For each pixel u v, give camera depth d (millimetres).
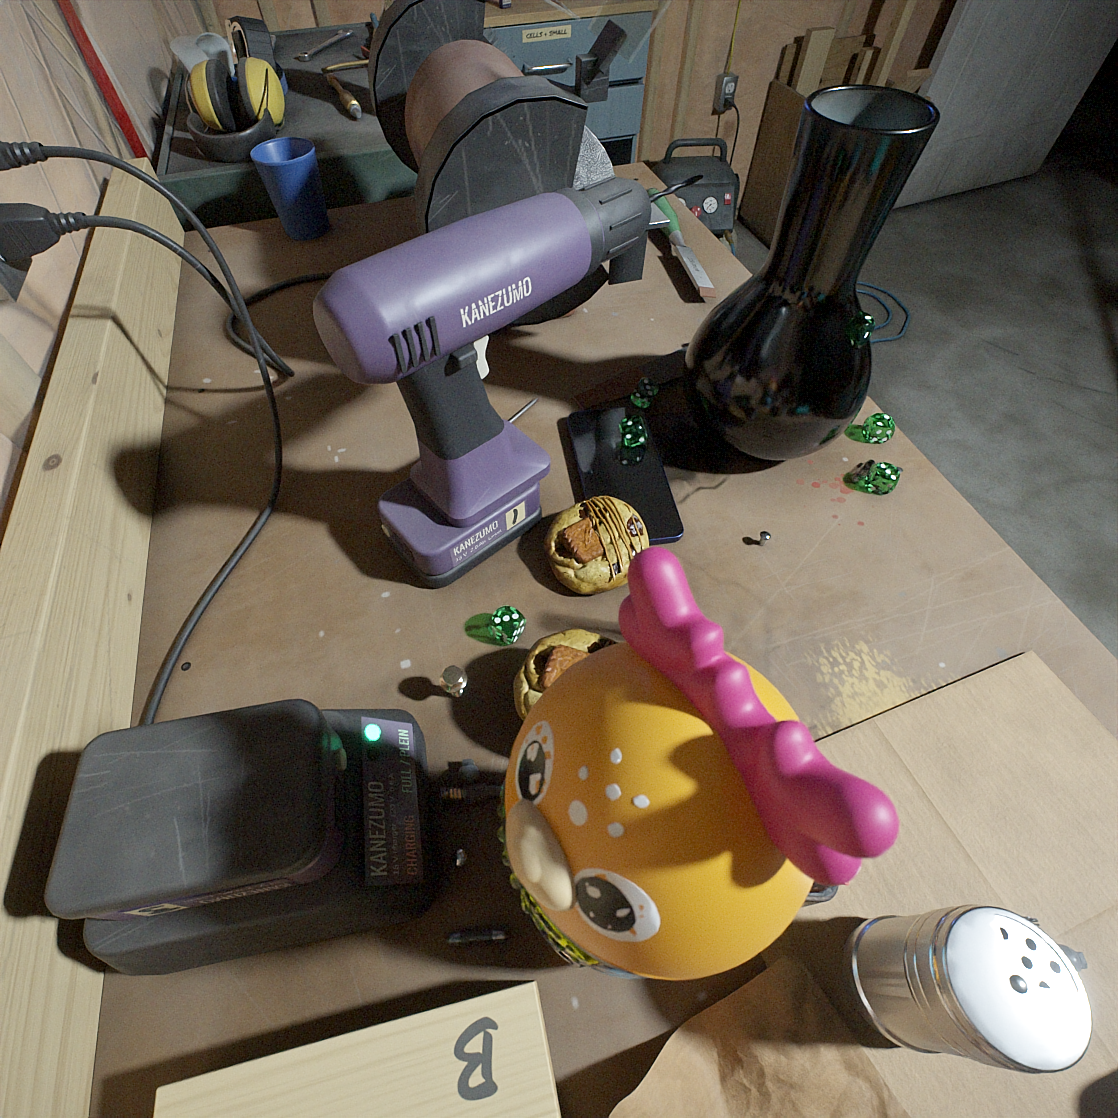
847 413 448
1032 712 379
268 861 241
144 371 546
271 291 682
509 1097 251
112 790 258
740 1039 280
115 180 666
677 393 570
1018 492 1668
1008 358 2019
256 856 242
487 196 436
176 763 264
